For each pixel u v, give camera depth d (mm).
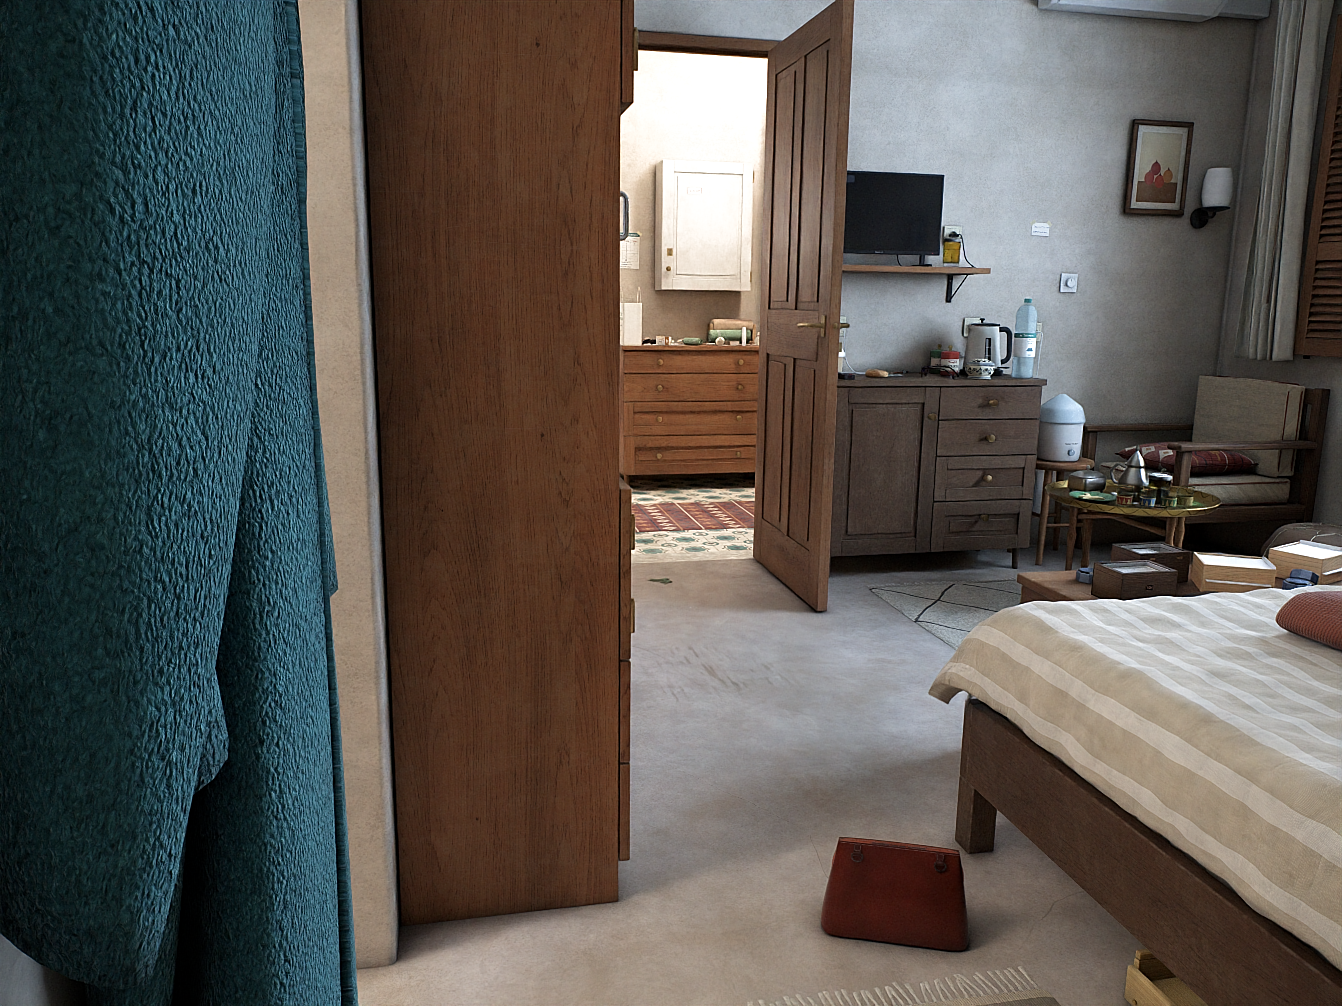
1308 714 1503
